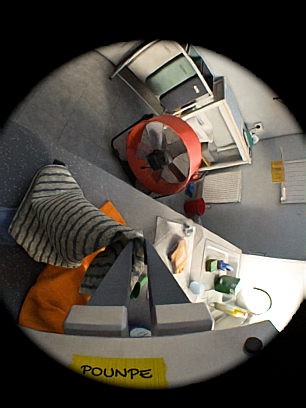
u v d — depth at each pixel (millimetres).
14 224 261
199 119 2138
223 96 1360
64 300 317
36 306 278
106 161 1416
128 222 474
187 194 2465
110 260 193
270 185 1923
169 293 74
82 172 370
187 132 1089
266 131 1987
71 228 176
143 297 520
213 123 2142
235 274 1418
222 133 2280
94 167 393
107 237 148
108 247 210
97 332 51
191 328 53
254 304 1290
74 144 1197
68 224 181
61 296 312
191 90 1403
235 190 2160
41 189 264
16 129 261
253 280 1365
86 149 1273
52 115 1057
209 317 55
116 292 74
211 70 1422
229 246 1213
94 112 1312
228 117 1560
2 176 251
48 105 1027
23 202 277
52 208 210
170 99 1558
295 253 1520
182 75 1273
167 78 1333
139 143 1426
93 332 51
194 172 1277
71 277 336
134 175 1664
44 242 300
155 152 1192
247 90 1514
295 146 1784
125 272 92
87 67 1222
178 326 53
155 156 1217
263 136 2091
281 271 1227
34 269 293
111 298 69
